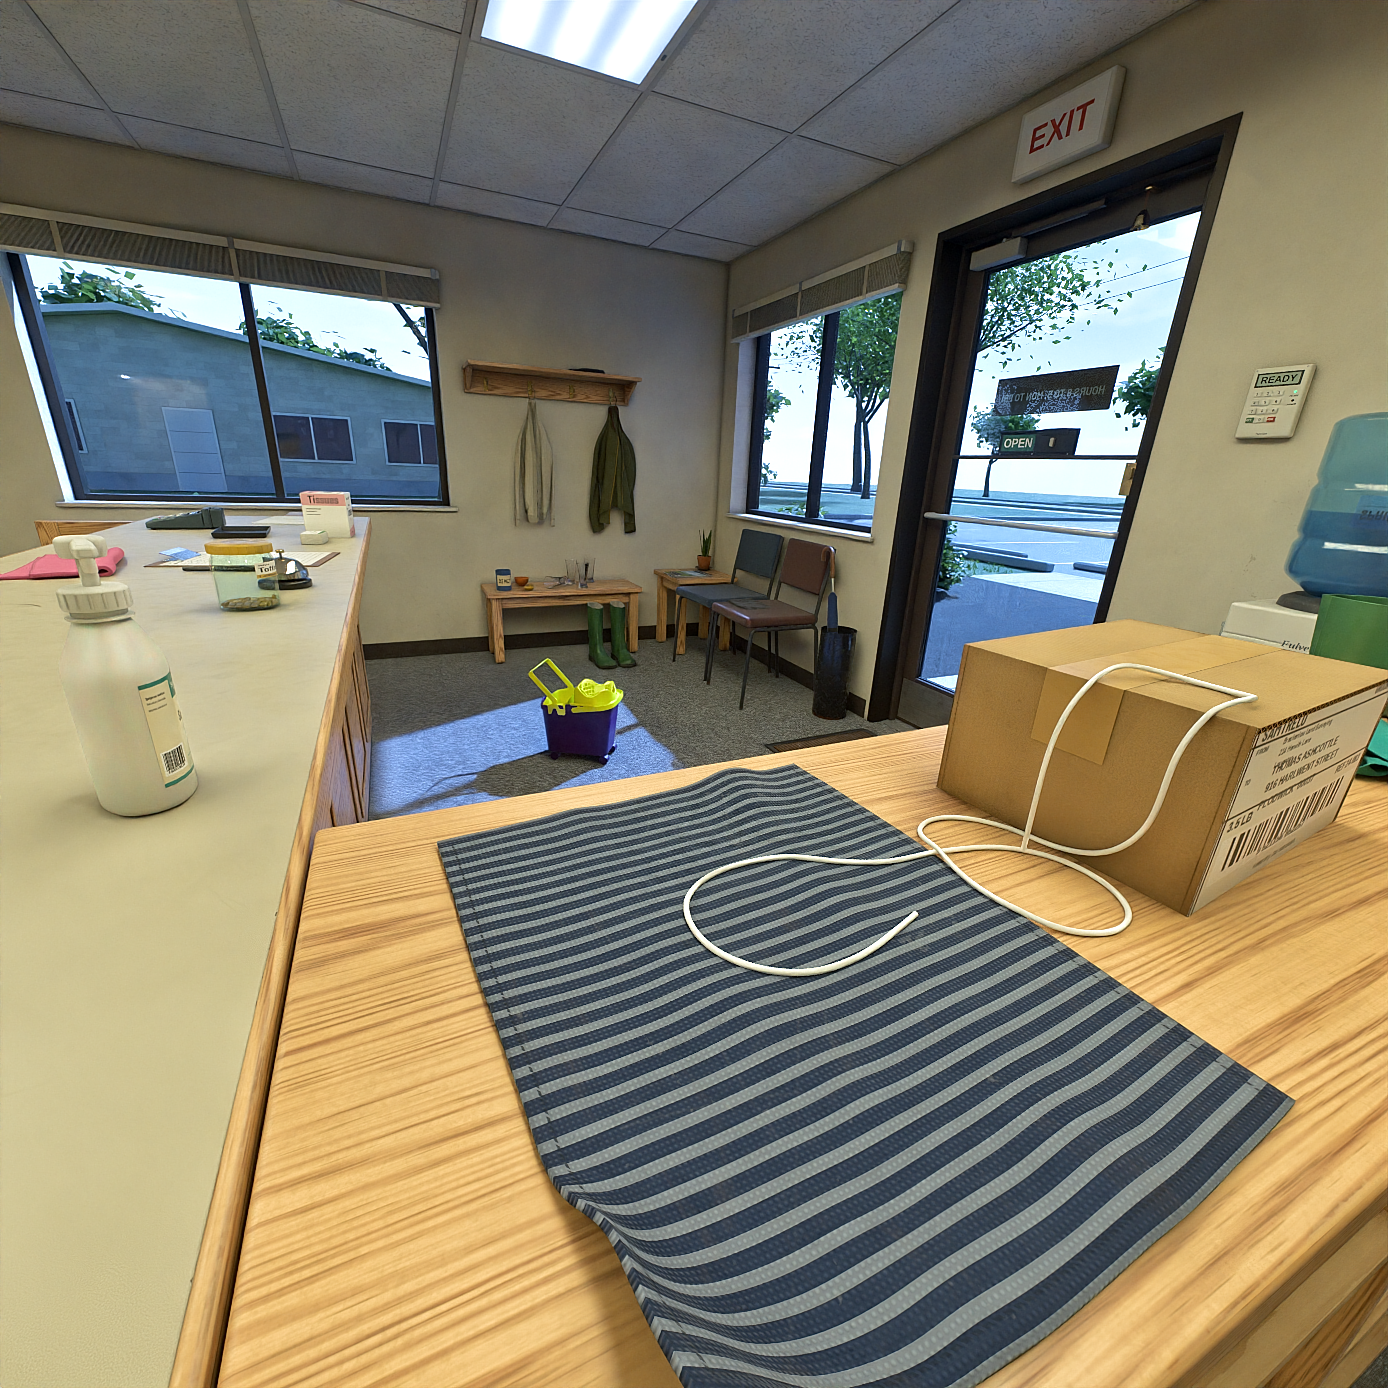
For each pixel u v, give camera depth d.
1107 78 1.900
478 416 3.735
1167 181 1.938
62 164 2.752
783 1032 0.276
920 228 2.645
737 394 4.136
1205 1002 0.308
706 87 2.190
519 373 3.697
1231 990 0.317
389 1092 0.248
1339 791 0.465
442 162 2.822
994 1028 0.285
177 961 0.306
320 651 0.794
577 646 4.405
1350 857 0.438
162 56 2.150
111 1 1.893
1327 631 0.745
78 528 2.949
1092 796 0.406
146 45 2.094
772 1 1.777
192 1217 0.205
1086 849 0.415
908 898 0.372
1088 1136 0.235
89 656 0.390
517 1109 0.243
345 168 2.933
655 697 3.493
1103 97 1.916
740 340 3.957
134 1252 0.195
